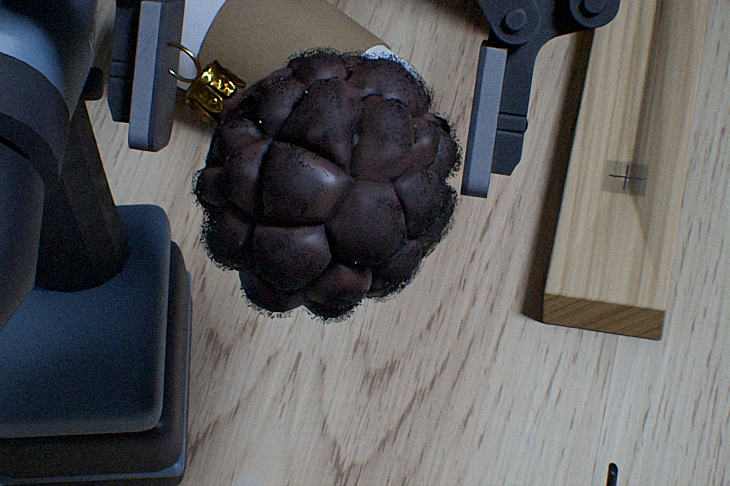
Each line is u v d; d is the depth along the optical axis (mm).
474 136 426
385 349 653
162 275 600
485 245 682
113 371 572
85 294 592
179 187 707
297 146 411
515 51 425
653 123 691
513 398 637
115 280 595
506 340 654
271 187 407
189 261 683
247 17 683
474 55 746
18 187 432
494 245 682
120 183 709
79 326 584
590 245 654
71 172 536
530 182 701
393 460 623
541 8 422
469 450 625
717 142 710
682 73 707
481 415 633
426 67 743
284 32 680
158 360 578
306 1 690
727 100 724
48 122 448
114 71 436
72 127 522
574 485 614
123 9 433
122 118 438
